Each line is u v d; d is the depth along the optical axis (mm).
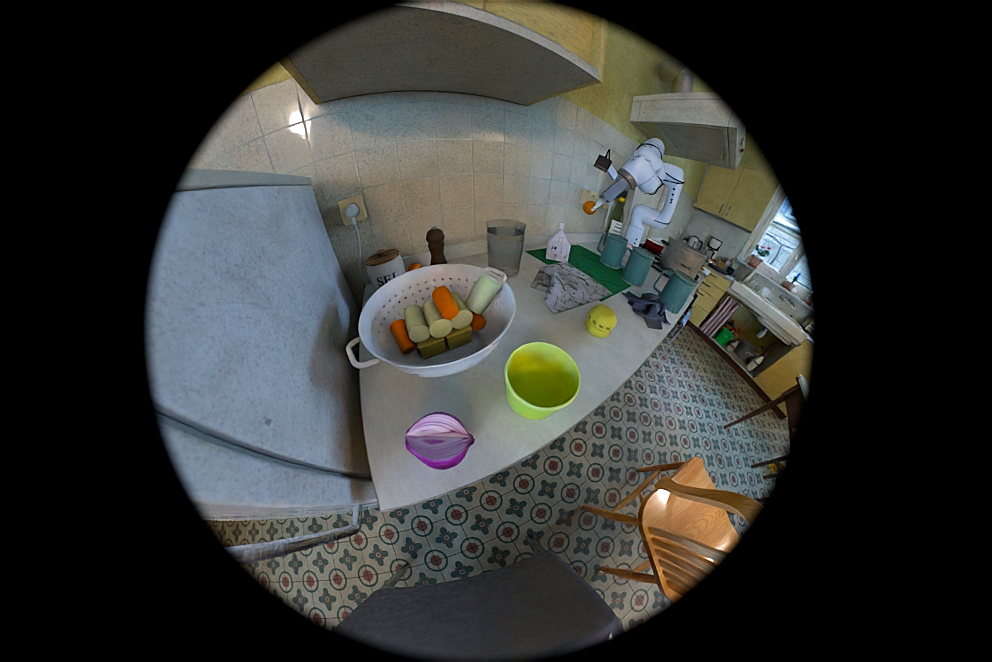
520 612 134
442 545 538
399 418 244
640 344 331
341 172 296
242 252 97
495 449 216
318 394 201
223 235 70
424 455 163
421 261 570
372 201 389
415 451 168
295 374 165
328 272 341
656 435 826
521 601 165
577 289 480
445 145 359
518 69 159
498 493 746
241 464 54
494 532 593
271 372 124
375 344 247
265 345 124
